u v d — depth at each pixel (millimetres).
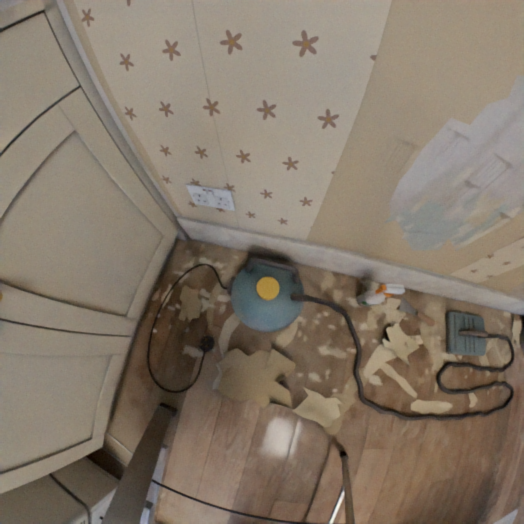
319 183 384
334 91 212
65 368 297
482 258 412
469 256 429
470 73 114
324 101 230
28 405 177
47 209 235
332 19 127
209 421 524
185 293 714
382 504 349
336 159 319
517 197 214
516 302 530
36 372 218
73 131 232
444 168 253
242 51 184
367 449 469
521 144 141
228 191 475
